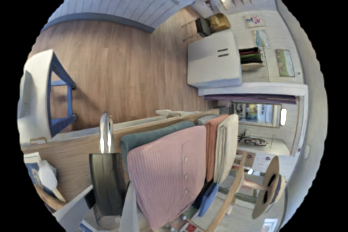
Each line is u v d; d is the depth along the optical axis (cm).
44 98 12.1
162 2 53.7
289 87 69.9
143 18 73.1
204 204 43.0
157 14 69.9
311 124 55.7
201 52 137.6
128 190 5.8
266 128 183.1
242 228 70.7
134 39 89.2
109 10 47.6
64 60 42.6
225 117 47.2
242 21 163.7
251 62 165.4
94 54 63.2
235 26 186.3
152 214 15.9
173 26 129.3
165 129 26.0
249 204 113.3
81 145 14.6
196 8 163.1
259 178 182.4
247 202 120.1
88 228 8.7
